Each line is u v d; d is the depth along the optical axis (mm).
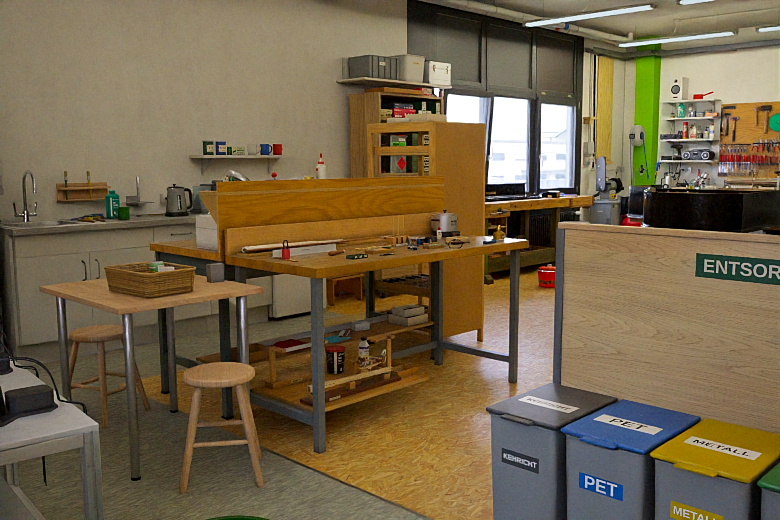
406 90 7211
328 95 7198
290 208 4026
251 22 6511
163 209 6074
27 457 1883
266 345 4354
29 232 4742
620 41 10244
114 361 5017
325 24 7095
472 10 8147
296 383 3888
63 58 5403
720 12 8977
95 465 1995
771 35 9786
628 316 2398
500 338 5625
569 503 2108
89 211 5640
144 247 5356
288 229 3978
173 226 5505
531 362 4952
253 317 6166
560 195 9335
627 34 10448
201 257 3858
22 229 4710
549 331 5846
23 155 5266
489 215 7894
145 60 5851
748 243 2119
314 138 7122
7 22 5111
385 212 4540
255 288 3422
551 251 9050
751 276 2121
